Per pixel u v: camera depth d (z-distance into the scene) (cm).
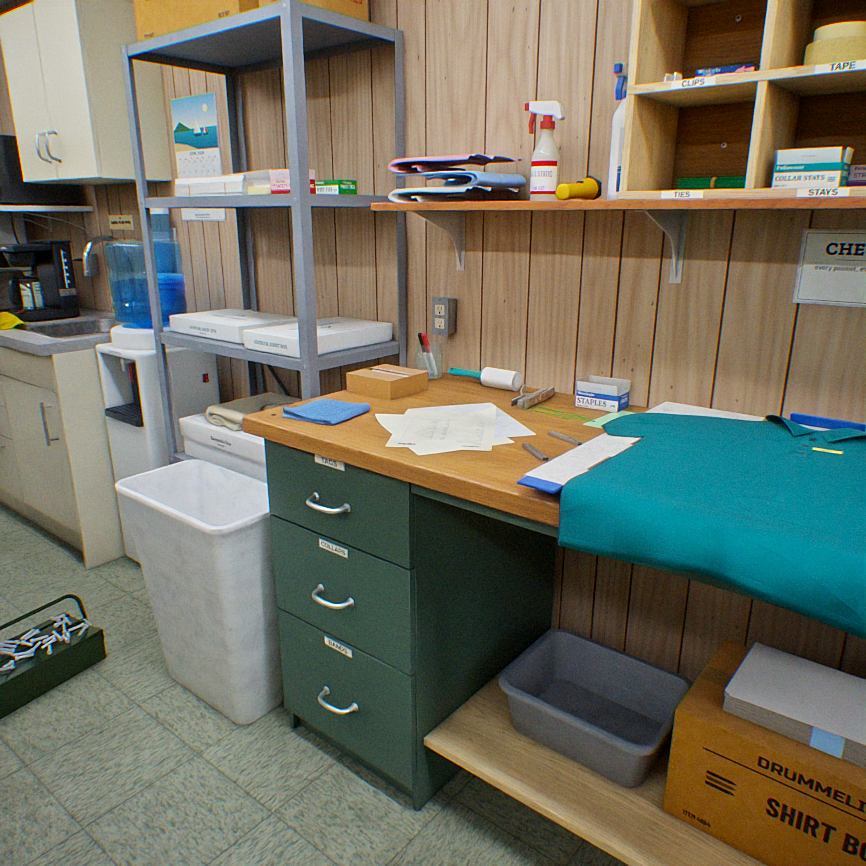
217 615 181.6
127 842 158.2
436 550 151.7
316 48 210.0
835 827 120.1
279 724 195.0
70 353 258.5
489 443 144.8
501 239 189.3
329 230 229.2
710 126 148.7
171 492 210.7
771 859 129.0
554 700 173.8
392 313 220.4
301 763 181.1
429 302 210.0
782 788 124.5
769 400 155.8
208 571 177.2
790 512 102.8
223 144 252.7
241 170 247.2
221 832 160.8
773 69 119.0
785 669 137.9
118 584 268.9
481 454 138.5
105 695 206.7
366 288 224.9
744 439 136.1
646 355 171.3
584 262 175.8
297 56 166.8
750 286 152.7
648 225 163.5
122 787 173.4
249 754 184.1
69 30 244.5
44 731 192.2
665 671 164.5
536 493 119.1
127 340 250.0
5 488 318.4
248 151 245.1
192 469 214.6
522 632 191.4
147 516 190.0
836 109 134.1
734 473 118.3
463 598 164.1
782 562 90.4
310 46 207.5
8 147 293.0
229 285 269.9
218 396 272.7
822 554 89.7
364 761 179.2
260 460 218.6
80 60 244.6
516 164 181.2
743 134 145.1
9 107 349.5
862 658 156.1
